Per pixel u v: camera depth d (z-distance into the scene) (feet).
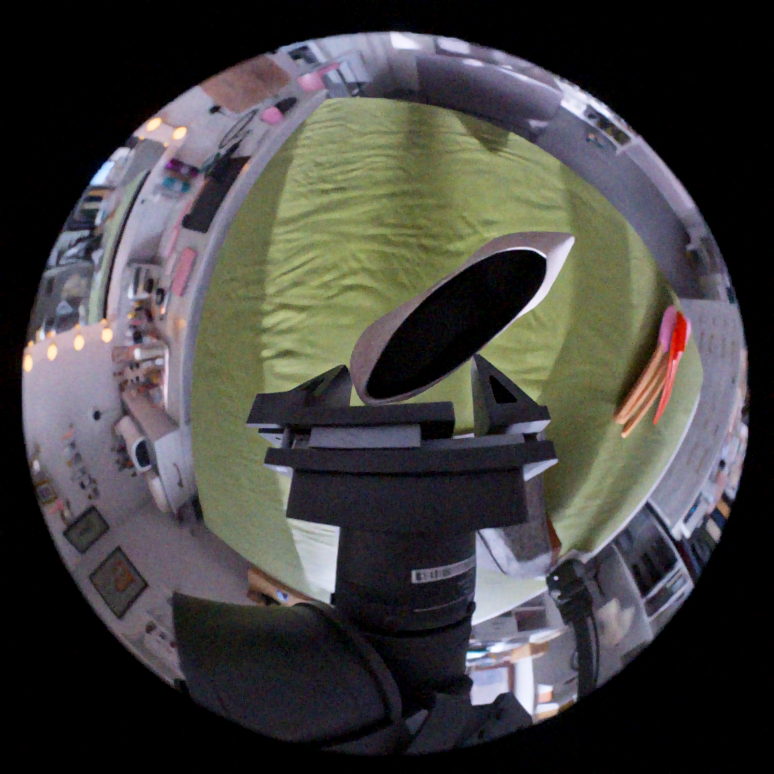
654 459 0.763
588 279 0.648
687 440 1.120
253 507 1.478
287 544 1.563
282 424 0.265
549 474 0.961
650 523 3.161
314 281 0.888
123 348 1.595
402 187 0.691
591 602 0.583
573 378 0.803
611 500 0.928
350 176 0.697
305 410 0.268
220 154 0.907
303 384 0.363
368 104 0.470
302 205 0.774
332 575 1.617
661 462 0.744
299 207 0.779
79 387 0.833
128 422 1.571
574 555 1.092
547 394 0.853
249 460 1.297
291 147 0.637
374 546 0.188
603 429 0.828
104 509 1.250
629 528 3.862
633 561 3.054
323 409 0.264
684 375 0.530
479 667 2.435
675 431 0.649
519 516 0.166
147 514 2.460
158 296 1.511
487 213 0.669
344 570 0.191
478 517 0.176
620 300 0.619
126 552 1.317
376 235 0.786
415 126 0.530
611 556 4.461
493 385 0.356
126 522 1.827
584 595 0.683
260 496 1.400
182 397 1.972
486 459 0.194
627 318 0.633
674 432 0.655
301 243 0.839
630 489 0.871
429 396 0.956
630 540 3.495
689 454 0.985
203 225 1.234
